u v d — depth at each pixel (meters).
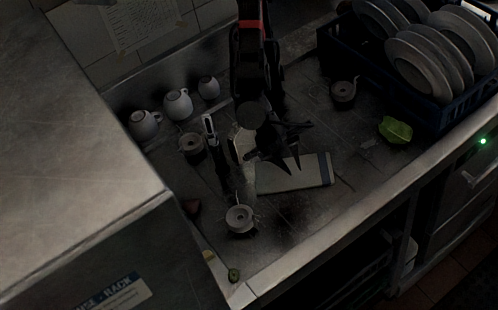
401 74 1.272
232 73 1.018
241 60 1.001
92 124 0.733
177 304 0.794
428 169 1.143
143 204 0.618
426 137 1.227
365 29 1.545
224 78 1.492
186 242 0.700
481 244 1.899
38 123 0.762
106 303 0.679
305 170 1.214
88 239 0.598
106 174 0.660
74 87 0.805
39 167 0.695
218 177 1.268
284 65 1.483
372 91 1.369
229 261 1.103
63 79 0.827
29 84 0.840
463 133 1.190
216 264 1.103
